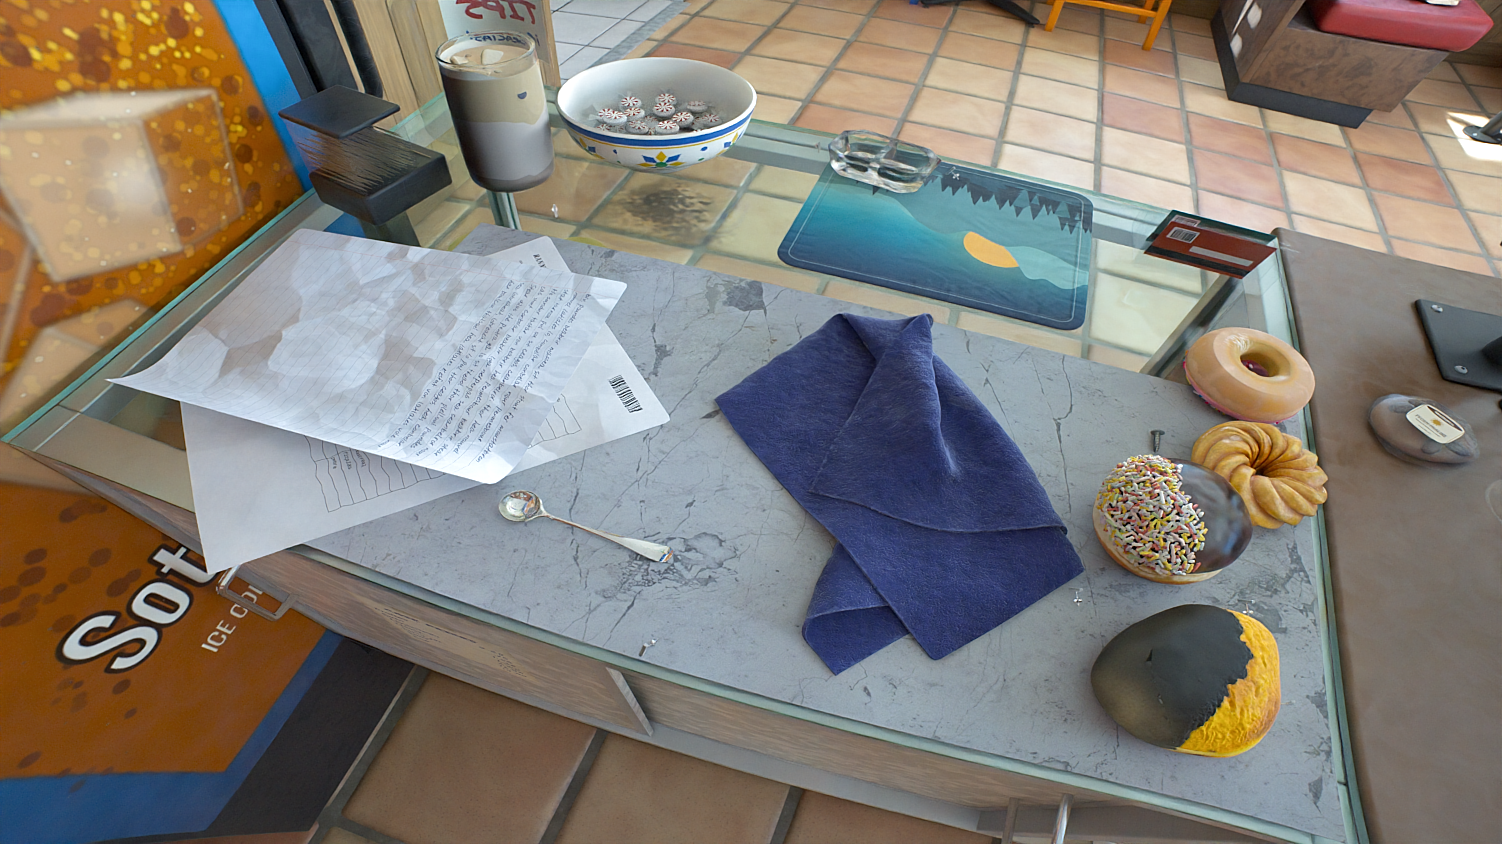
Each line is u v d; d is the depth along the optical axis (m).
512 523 0.411
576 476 0.434
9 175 0.398
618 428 0.457
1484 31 2.263
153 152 0.472
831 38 2.807
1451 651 0.379
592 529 0.407
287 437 0.439
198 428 0.440
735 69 2.587
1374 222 2.215
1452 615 0.393
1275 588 0.401
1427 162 2.497
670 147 0.564
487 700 1.167
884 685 0.361
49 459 0.428
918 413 0.442
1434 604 0.397
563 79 2.495
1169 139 2.463
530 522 0.413
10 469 0.451
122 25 0.425
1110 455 0.460
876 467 0.432
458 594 0.382
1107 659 0.350
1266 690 0.328
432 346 0.492
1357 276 0.600
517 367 0.483
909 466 0.428
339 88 0.537
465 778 1.081
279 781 0.865
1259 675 0.330
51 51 0.397
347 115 0.511
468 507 0.416
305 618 0.826
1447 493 0.451
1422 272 0.610
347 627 0.815
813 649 0.371
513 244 0.564
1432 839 0.318
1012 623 0.385
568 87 0.606
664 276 0.547
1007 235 0.599
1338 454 0.469
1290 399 0.455
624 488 0.430
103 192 0.450
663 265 0.554
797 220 0.596
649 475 0.437
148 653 0.609
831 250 0.574
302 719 0.877
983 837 1.056
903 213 0.610
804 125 2.343
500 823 1.041
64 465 0.428
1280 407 0.456
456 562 0.394
